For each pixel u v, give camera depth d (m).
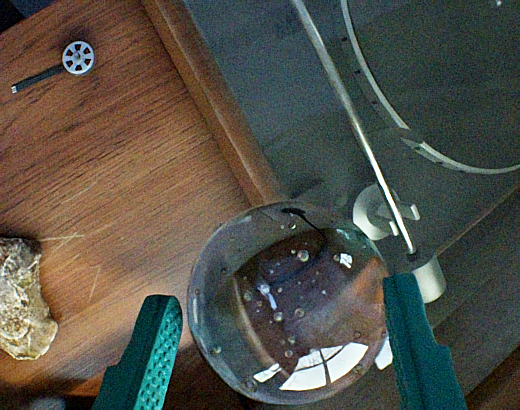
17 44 0.318
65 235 0.348
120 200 0.361
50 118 0.335
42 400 0.348
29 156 0.332
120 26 0.347
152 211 0.371
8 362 0.335
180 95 0.370
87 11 0.336
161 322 0.137
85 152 0.348
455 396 0.095
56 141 0.339
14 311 0.307
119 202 0.361
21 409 0.341
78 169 0.347
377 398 0.374
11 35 0.316
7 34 0.314
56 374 0.351
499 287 0.424
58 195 0.343
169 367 0.135
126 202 0.363
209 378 0.400
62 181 0.343
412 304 0.127
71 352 0.355
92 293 0.359
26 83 0.323
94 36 0.340
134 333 0.133
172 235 0.378
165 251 0.377
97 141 0.350
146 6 0.322
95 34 0.340
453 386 0.098
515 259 0.449
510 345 0.344
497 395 0.270
